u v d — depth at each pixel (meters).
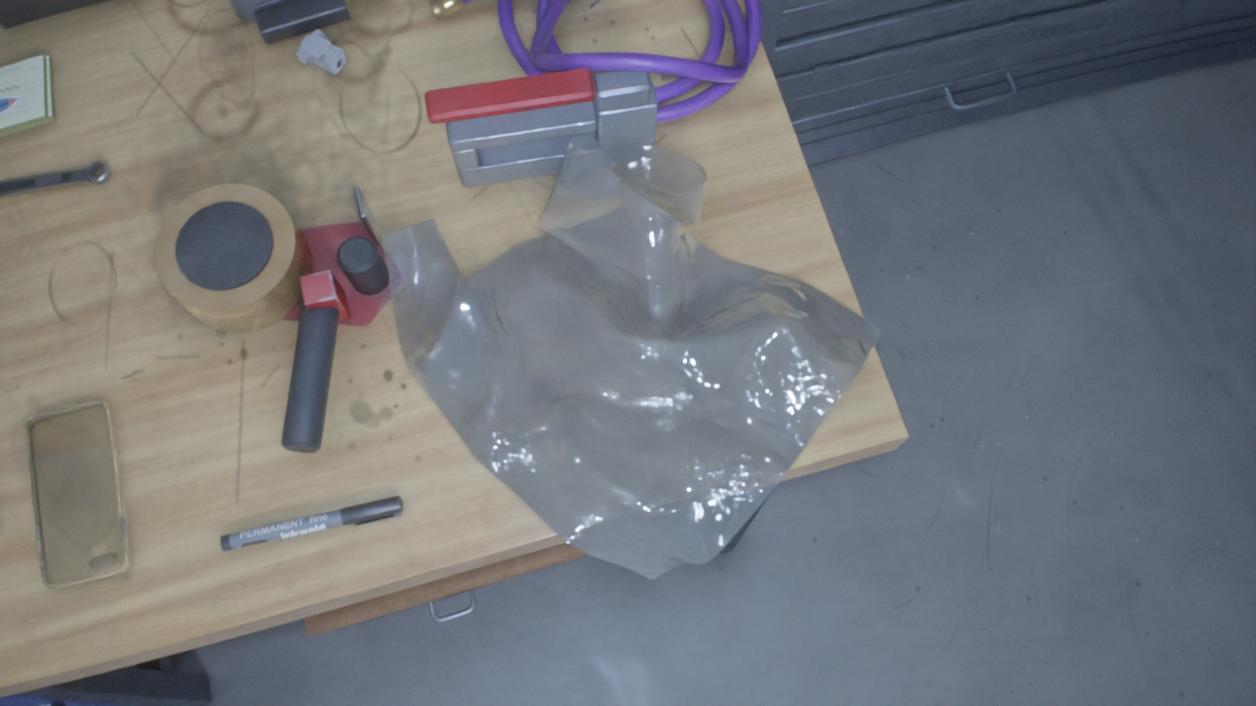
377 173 0.915
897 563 1.709
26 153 0.919
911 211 1.906
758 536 1.721
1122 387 1.806
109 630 0.793
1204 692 1.648
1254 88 1.999
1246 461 1.767
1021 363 1.818
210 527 0.818
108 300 0.876
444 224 0.900
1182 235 1.897
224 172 0.913
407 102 0.937
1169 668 1.660
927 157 1.941
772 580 1.699
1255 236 1.899
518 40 0.942
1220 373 1.815
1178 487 1.752
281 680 1.645
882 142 1.940
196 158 0.917
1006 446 1.772
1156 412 1.793
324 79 0.943
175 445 0.838
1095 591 1.698
